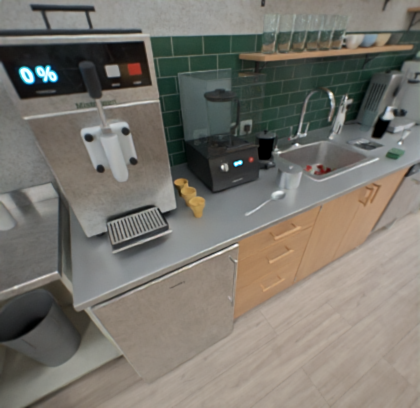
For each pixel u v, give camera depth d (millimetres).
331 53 1121
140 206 809
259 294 1332
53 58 489
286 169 1021
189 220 883
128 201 774
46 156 584
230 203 967
